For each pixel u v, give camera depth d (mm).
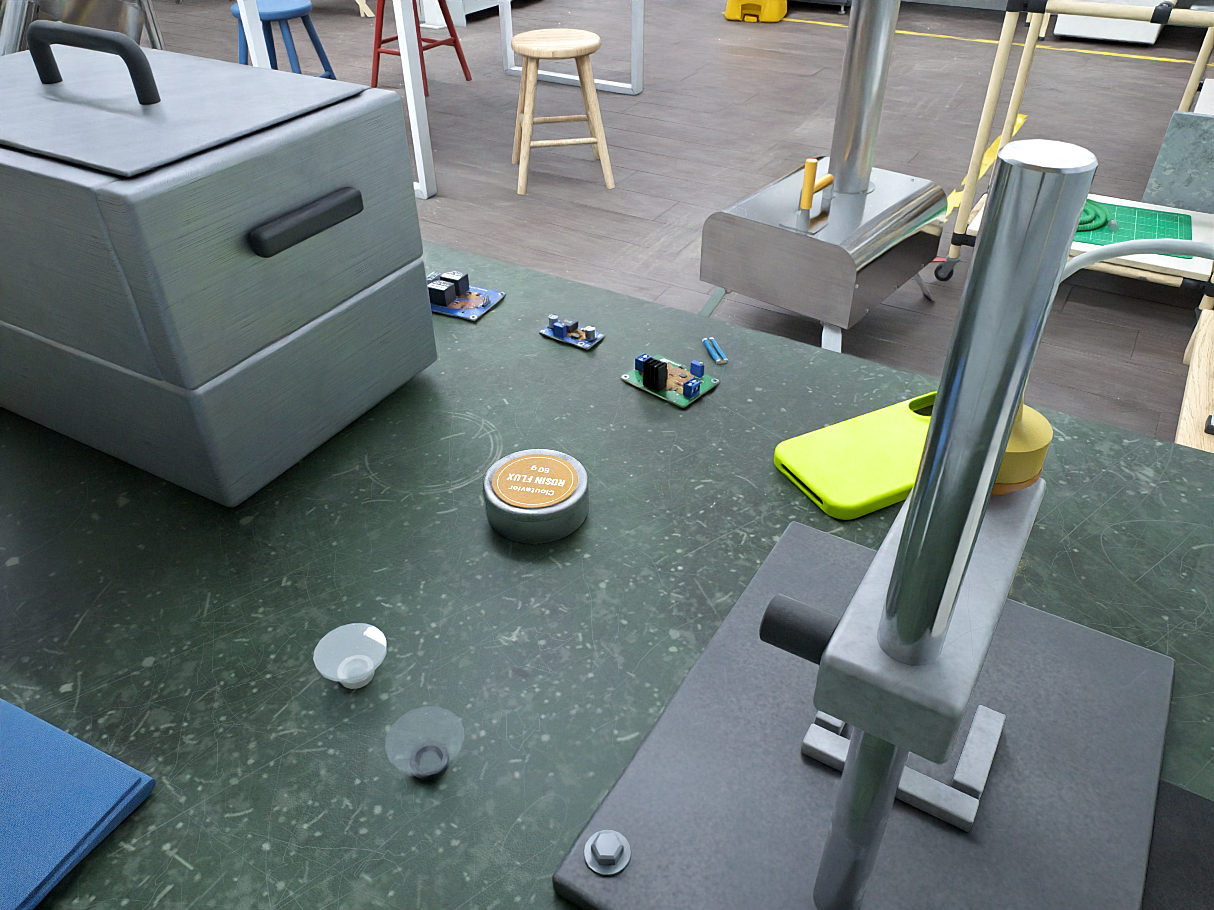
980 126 2246
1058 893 350
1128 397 2037
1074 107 3754
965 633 261
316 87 550
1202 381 1885
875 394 650
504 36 4171
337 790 401
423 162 2953
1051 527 534
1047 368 2139
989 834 369
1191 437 1729
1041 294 183
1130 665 437
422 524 542
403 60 2771
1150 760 396
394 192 577
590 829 372
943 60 4381
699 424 622
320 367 564
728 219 2094
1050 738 405
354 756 415
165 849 380
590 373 677
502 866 372
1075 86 3996
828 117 3696
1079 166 168
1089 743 403
